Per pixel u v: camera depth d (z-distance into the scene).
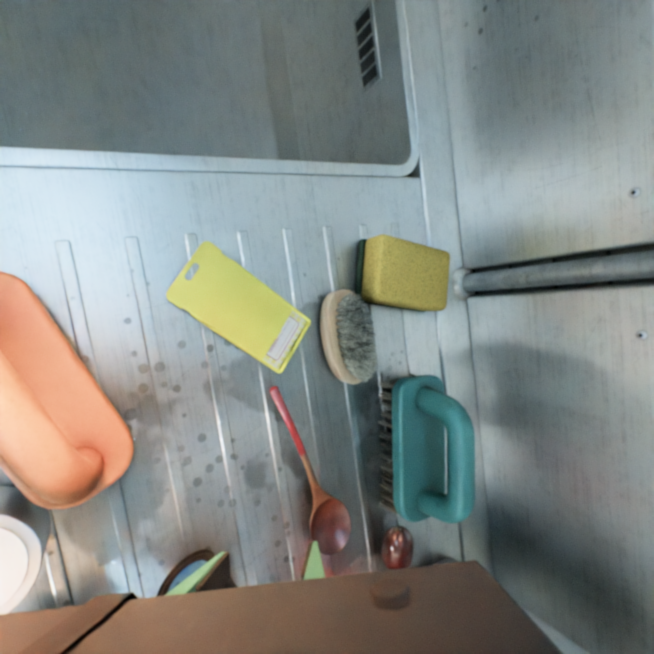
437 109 0.442
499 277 0.415
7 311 0.217
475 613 0.050
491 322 0.449
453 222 0.460
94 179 0.275
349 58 0.486
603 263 0.328
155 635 0.055
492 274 0.424
